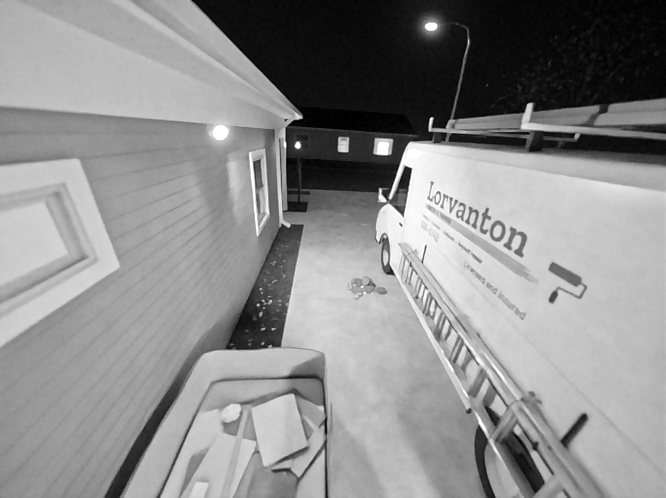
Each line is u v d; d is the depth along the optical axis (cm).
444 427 226.4
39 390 95.5
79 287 108.5
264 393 208.3
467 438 219.1
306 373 225.5
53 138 98.5
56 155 99.7
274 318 342.7
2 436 84.5
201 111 215.1
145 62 145.9
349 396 247.5
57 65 97.5
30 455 92.9
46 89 93.8
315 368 220.9
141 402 151.6
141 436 152.3
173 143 178.6
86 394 115.1
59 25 97.9
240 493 149.1
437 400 249.5
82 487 114.1
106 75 119.7
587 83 891.6
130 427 143.0
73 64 103.8
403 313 370.8
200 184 220.3
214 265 253.8
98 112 115.9
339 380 263.0
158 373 167.4
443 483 189.2
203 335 232.7
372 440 212.9
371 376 269.8
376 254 551.7
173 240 181.3
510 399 143.9
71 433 108.4
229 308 299.9
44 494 98.1
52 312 99.5
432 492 183.9
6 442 85.6
